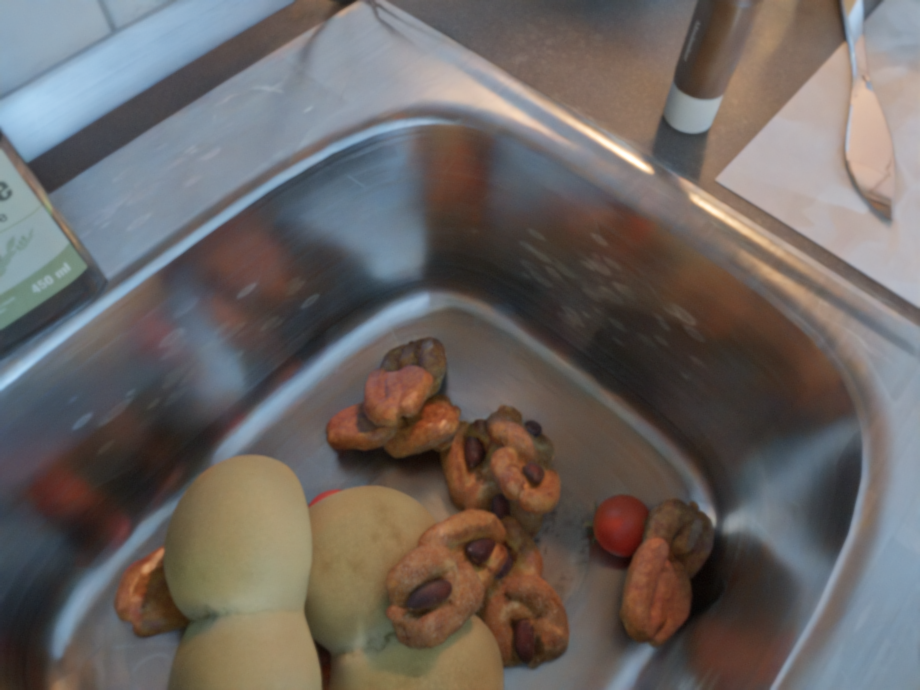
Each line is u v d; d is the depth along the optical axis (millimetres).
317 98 360
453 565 324
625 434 431
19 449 303
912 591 244
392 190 391
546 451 401
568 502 415
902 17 419
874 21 415
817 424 309
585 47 393
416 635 307
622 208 339
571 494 417
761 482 356
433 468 424
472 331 467
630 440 429
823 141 360
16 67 319
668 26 405
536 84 376
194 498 313
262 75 369
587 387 442
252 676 274
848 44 399
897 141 362
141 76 363
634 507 381
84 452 338
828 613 241
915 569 248
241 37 391
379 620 324
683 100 343
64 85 336
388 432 404
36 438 308
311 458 424
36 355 286
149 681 358
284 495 313
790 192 341
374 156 366
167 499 400
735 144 357
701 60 320
